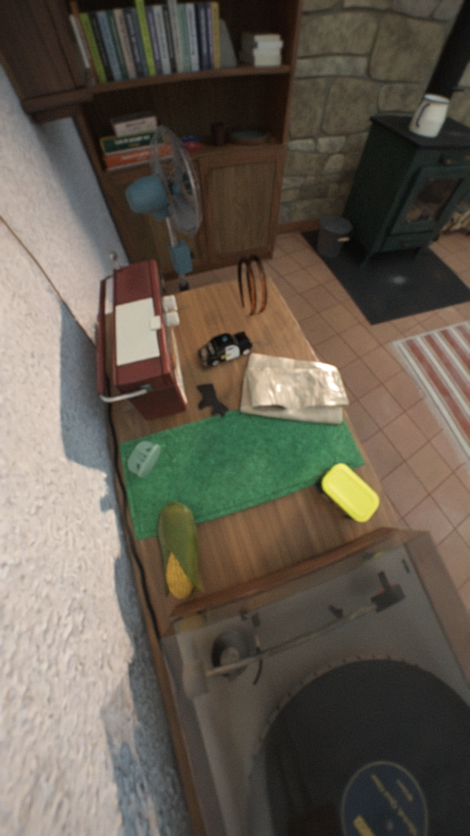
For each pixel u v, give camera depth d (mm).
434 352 1495
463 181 1264
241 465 454
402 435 1278
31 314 335
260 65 905
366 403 1356
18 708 148
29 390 292
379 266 1831
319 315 1610
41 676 175
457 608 941
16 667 159
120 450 464
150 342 385
